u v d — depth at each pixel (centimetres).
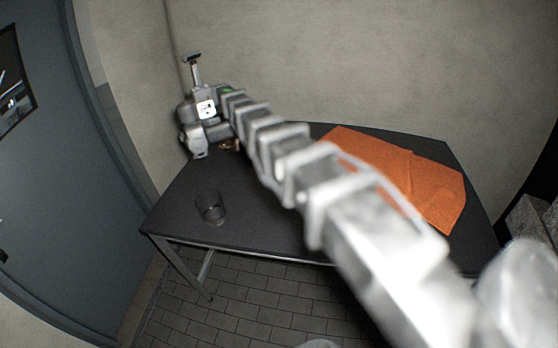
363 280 13.2
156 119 104.6
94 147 82.9
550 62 38.9
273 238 64.0
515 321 7.8
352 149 93.1
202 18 82.9
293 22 82.1
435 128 106.5
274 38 90.3
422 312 9.4
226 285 131.8
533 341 6.5
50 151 56.7
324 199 14.2
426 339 8.8
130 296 120.6
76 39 43.5
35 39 24.1
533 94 61.0
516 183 108.8
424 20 64.0
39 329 41.0
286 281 132.6
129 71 74.5
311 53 93.8
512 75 61.8
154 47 83.2
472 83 78.0
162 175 120.4
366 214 13.9
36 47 27.2
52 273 63.0
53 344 46.3
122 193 109.6
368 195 15.0
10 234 39.4
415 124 109.1
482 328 8.1
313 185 16.2
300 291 127.9
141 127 95.0
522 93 65.3
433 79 86.0
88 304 85.0
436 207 68.7
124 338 104.2
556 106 54.5
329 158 18.4
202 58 102.7
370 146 94.8
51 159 58.3
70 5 28.4
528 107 68.6
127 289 118.1
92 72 60.4
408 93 96.9
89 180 84.0
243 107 26.6
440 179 78.9
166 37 88.0
